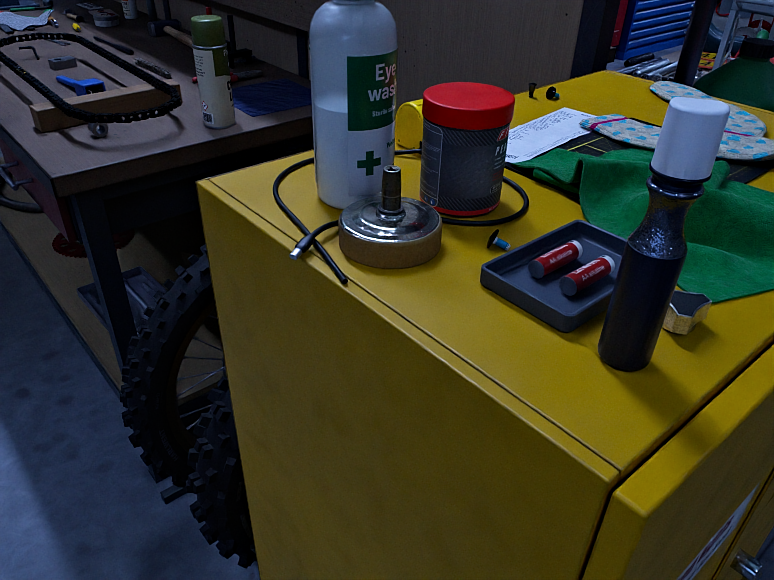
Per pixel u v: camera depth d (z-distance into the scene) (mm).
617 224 532
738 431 360
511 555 401
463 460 405
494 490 390
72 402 1806
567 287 437
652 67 4838
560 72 1045
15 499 1530
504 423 358
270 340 587
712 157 303
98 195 1158
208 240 620
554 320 409
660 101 830
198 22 1164
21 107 1354
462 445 400
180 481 1346
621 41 5161
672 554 409
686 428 348
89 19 2103
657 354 394
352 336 461
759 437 430
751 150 654
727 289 454
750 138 680
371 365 454
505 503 386
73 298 1854
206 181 592
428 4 1216
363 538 584
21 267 2391
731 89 927
